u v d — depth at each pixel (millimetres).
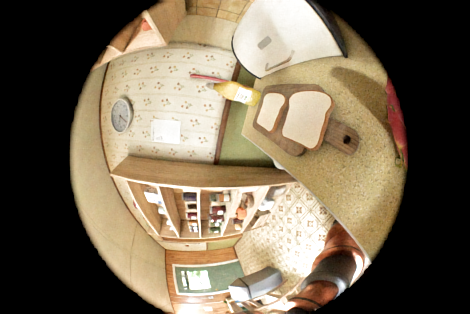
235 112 769
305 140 154
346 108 90
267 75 314
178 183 566
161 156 710
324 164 137
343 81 79
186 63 466
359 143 74
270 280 654
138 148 591
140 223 934
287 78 220
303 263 575
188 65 480
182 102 600
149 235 1118
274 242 1145
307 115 148
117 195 567
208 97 649
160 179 529
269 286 569
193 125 706
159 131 620
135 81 349
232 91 323
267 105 268
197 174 714
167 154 724
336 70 83
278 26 82
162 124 608
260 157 1064
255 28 121
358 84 51
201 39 358
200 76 532
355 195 71
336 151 116
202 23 199
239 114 787
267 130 265
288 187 1042
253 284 596
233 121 798
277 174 1057
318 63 117
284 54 159
